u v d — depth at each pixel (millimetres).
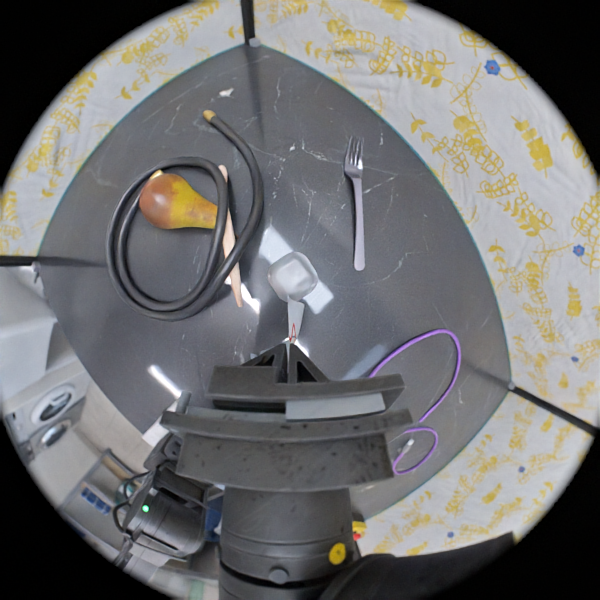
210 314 228
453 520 185
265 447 55
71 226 172
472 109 94
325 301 242
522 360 269
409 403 283
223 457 50
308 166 217
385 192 232
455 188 218
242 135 200
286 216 224
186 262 216
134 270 207
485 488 197
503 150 103
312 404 68
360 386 71
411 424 55
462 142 146
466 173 180
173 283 217
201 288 198
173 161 182
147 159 184
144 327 218
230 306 230
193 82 165
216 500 919
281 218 223
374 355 260
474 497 200
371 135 218
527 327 224
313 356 249
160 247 209
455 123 130
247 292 230
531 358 236
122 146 169
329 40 112
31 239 122
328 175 222
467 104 94
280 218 223
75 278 188
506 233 182
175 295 219
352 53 122
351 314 248
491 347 300
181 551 61
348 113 209
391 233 241
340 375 258
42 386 345
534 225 126
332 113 207
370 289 247
